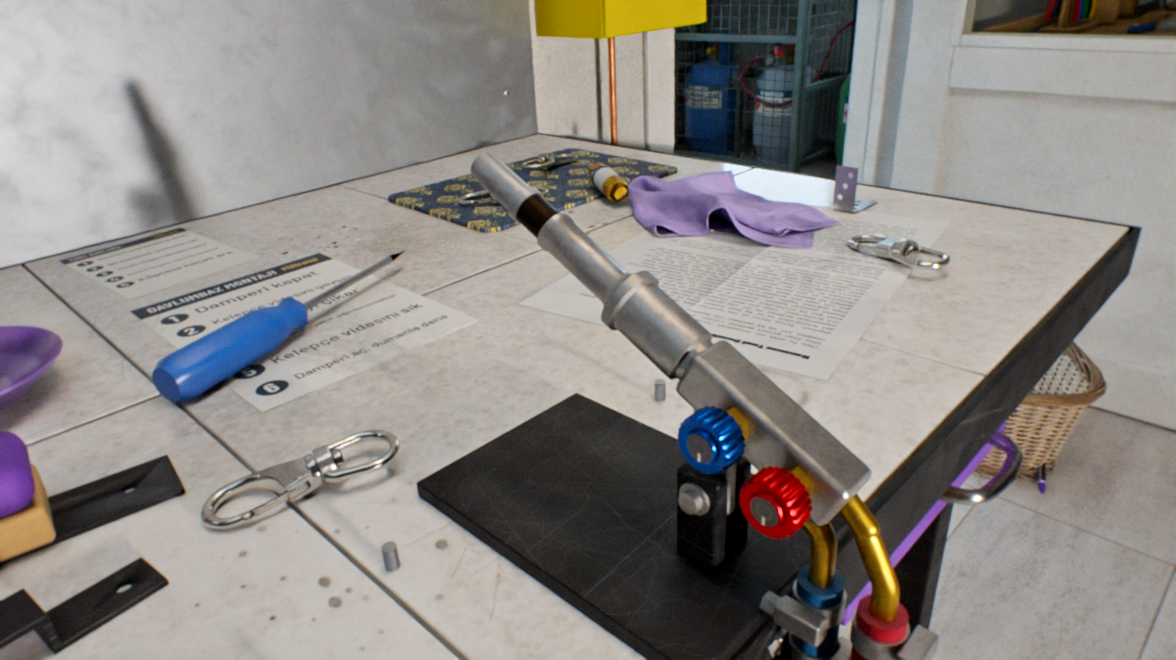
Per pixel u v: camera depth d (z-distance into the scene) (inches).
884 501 12.54
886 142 76.63
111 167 26.85
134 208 27.72
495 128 38.36
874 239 23.06
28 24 24.16
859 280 20.72
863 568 12.64
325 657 10.31
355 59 32.15
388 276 22.93
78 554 12.44
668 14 38.83
